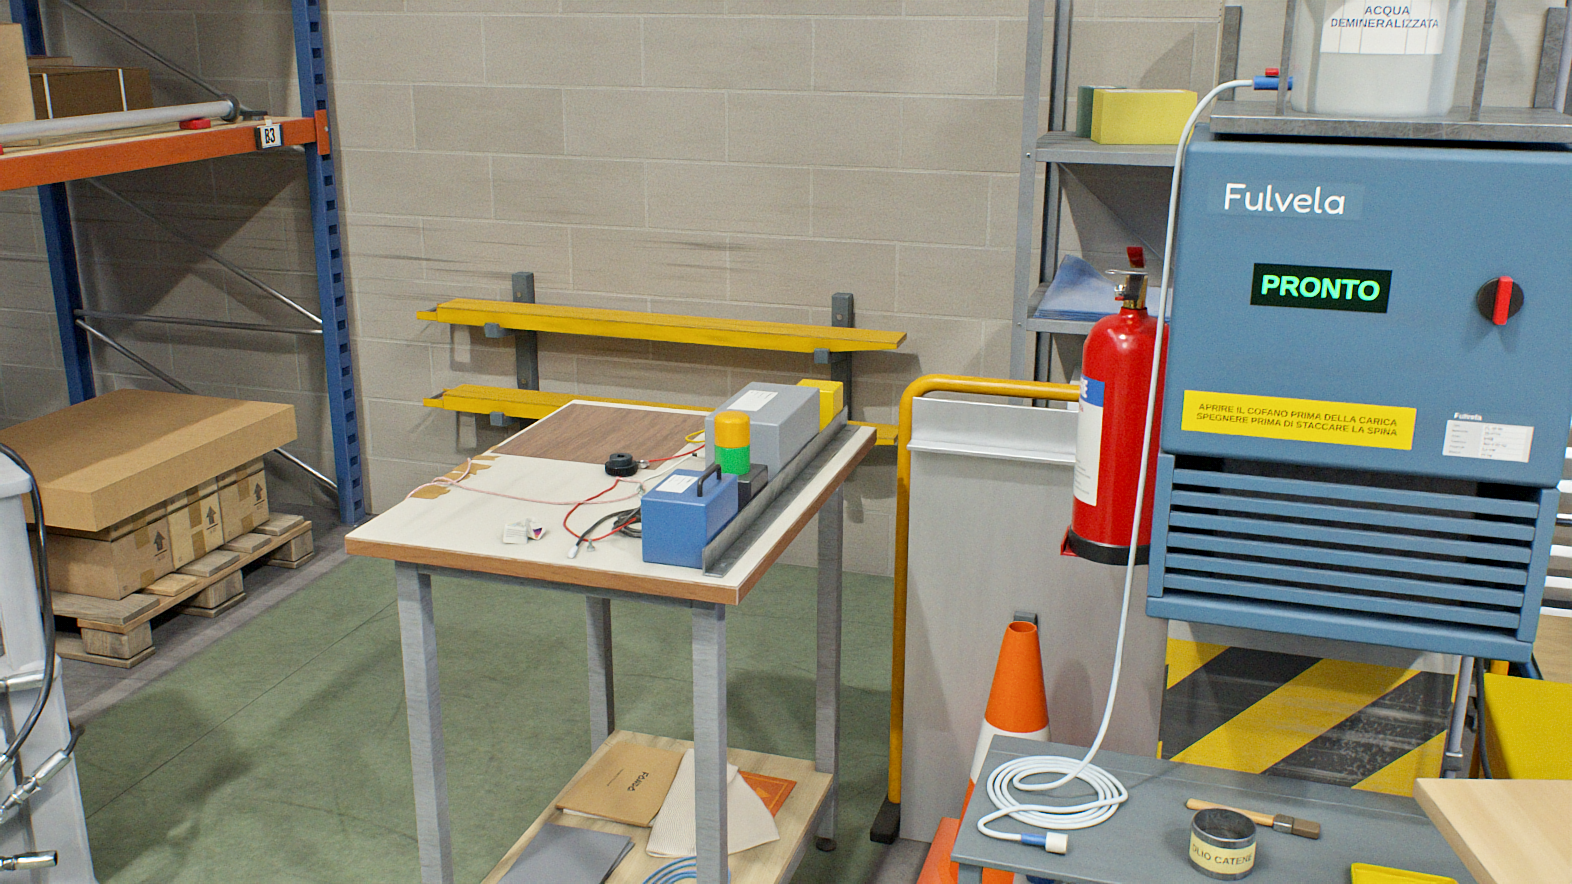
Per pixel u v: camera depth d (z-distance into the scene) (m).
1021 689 2.408
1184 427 1.758
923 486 2.701
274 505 4.864
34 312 4.985
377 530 2.190
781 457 2.344
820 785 2.819
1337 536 1.742
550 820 2.697
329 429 4.750
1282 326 1.690
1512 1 1.767
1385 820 2.032
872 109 3.903
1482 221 1.593
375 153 4.402
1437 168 1.592
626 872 2.539
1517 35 1.776
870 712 3.480
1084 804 2.046
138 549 3.792
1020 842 1.977
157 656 3.761
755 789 2.798
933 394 4.083
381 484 4.751
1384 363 1.667
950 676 2.801
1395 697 2.059
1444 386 1.655
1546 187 1.565
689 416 2.775
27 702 2.617
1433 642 1.742
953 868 2.541
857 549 4.295
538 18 4.117
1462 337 1.634
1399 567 1.730
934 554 2.735
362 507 4.721
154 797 3.106
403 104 4.326
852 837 2.966
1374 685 2.063
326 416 4.739
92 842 2.941
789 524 2.220
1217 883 1.887
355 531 2.186
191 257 4.719
